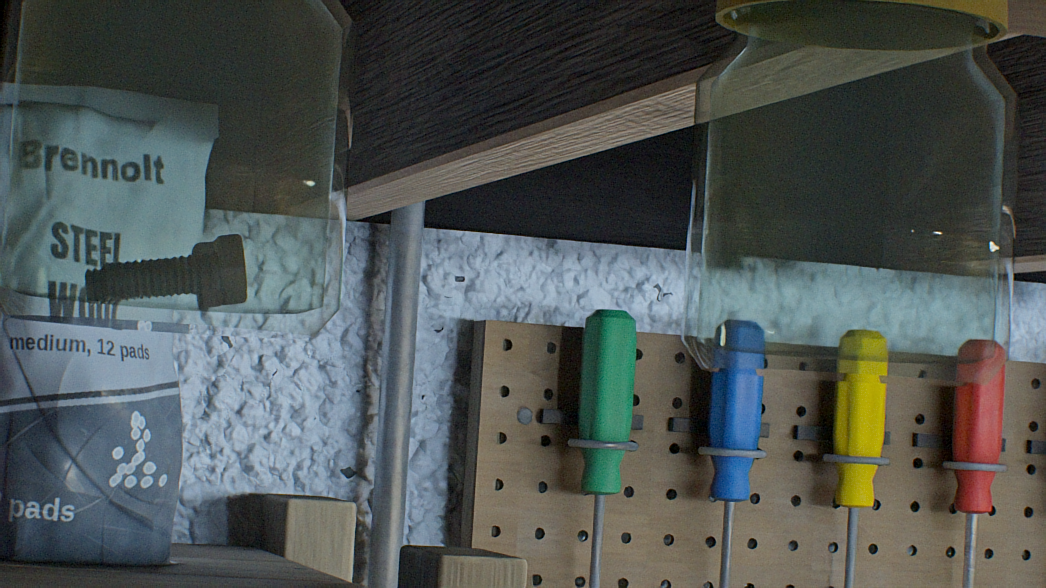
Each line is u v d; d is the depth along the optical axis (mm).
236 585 988
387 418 1289
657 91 769
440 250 1328
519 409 1306
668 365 1332
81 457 1026
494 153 960
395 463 1287
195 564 1102
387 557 1284
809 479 1356
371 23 1148
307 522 1228
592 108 826
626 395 1285
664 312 1365
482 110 952
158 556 1065
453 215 1442
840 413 1333
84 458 1027
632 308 1359
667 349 1332
